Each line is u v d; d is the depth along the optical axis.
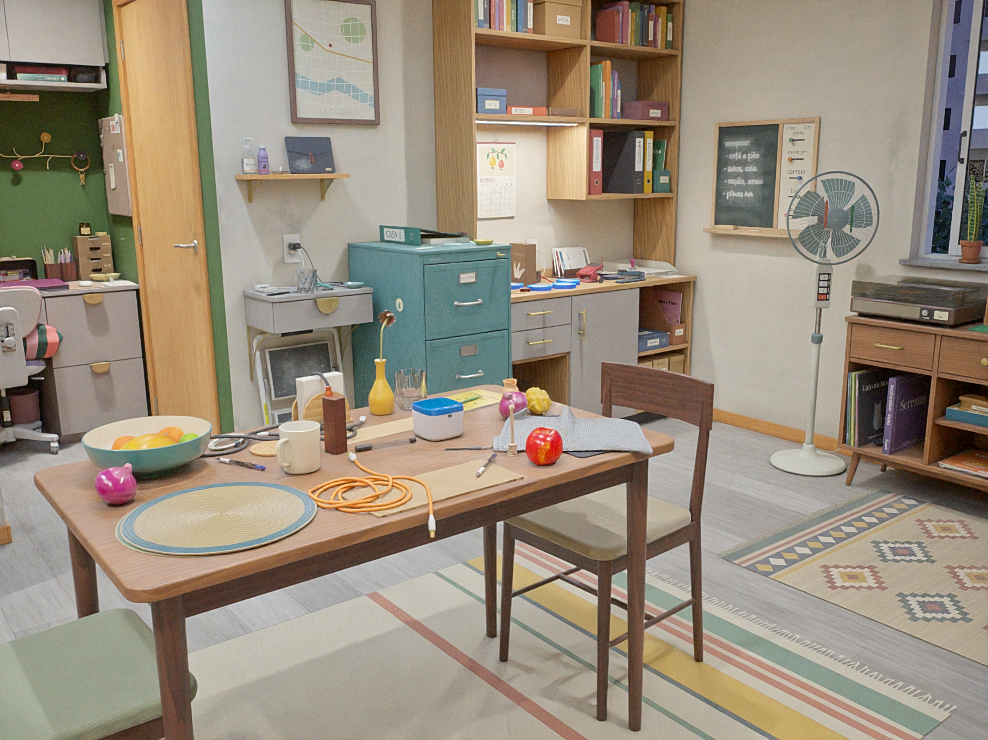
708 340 4.812
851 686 2.349
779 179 4.307
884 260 3.963
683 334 4.859
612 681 2.383
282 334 3.823
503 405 2.141
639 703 2.152
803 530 3.364
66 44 4.304
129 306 4.558
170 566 1.371
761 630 2.639
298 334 3.878
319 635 2.631
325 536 1.481
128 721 1.485
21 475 4.052
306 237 3.846
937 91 3.746
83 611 1.854
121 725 1.478
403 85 4.008
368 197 3.997
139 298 4.609
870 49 3.872
